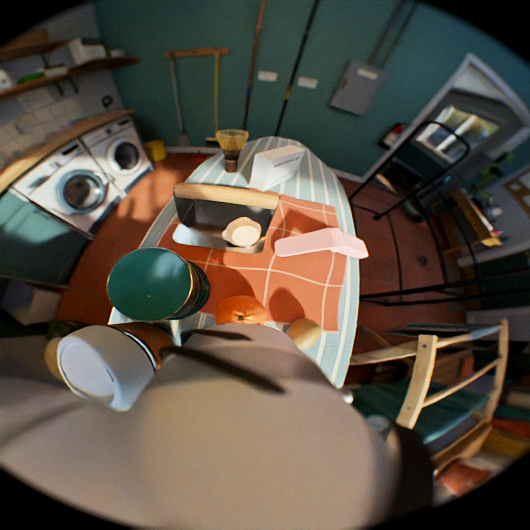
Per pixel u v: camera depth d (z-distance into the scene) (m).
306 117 1.097
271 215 0.239
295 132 1.323
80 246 0.929
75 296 0.855
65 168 0.575
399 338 1.003
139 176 1.351
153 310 0.129
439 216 1.724
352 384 0.800
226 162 0.290
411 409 0.101
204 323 0.191
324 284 0.232
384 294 0.680
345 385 0.795
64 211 0.700
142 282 0.139
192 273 0.150
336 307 0.218
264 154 0.224
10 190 0.309
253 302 0.172
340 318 0.212
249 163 0.348
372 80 0.476
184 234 0.236
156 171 1.521
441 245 1.633
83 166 0.697
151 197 1.337
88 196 1.012
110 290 0.130
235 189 0.190
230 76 0.686
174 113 1.115
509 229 0.772
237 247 0.237
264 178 0.264
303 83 0.704
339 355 0.186
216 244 0.235
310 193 0.320
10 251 0.395
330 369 0.175
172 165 1.592
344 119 1.016
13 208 0.363
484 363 0.409
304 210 0.292
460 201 1.228
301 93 0.820
